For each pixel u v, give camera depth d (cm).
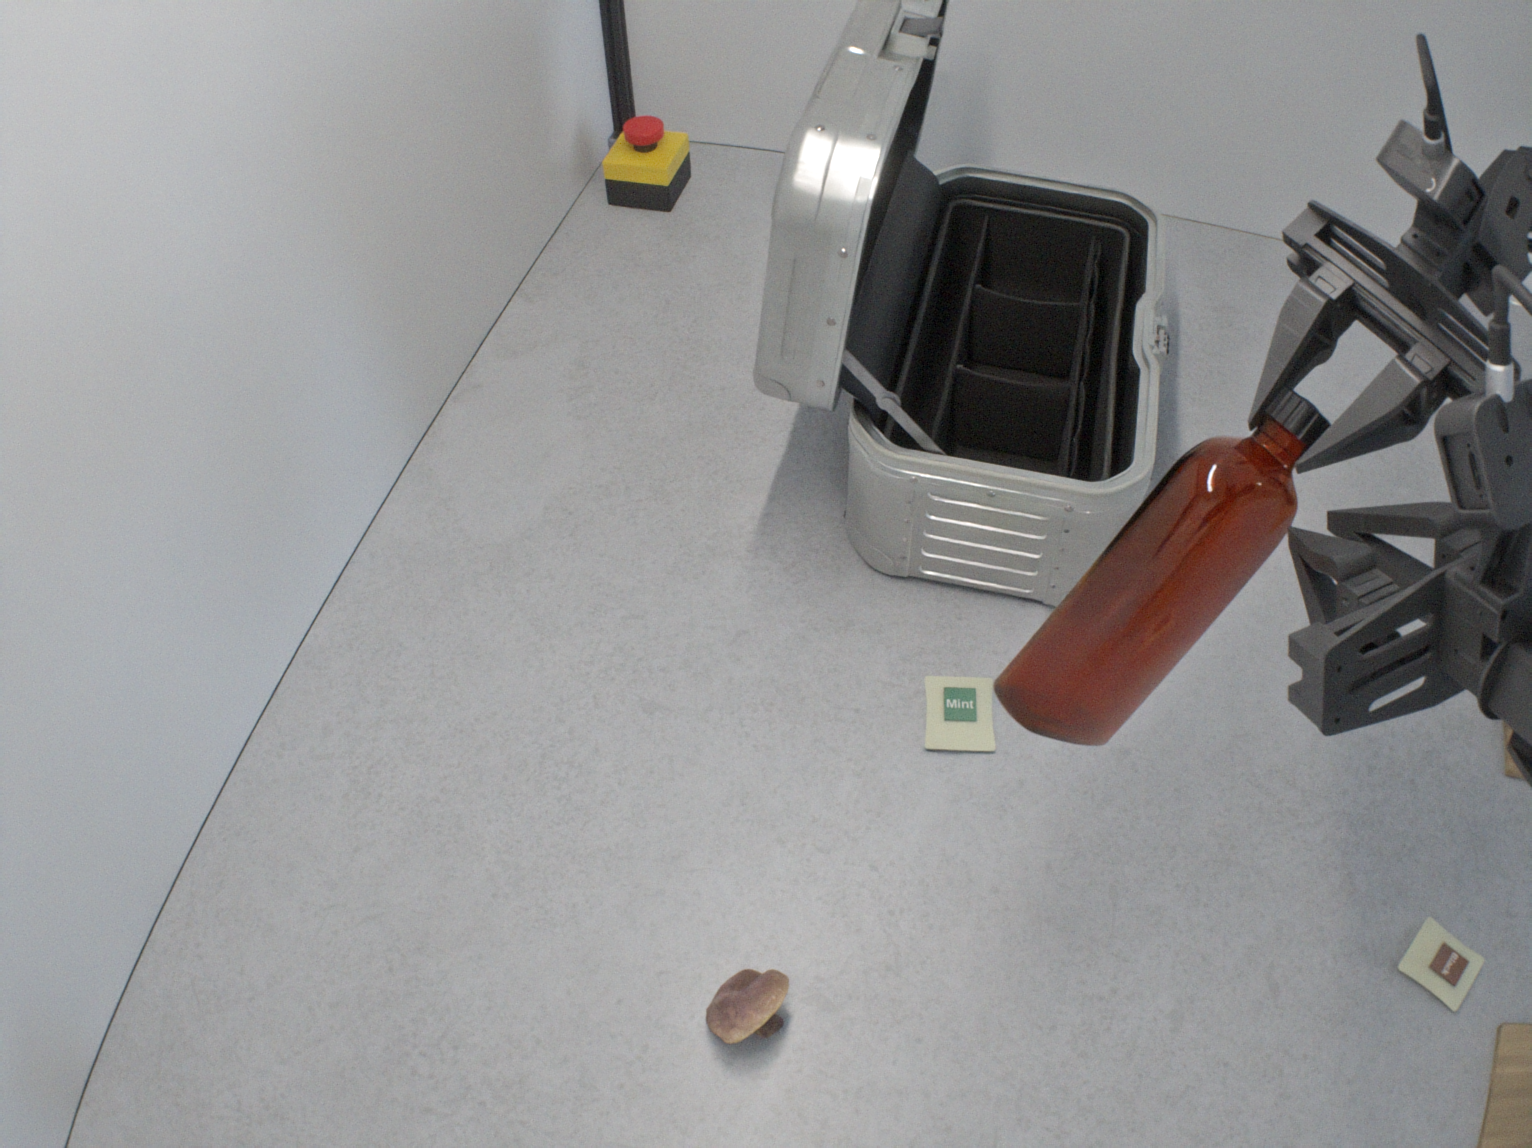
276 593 83.7
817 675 85.1
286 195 74.5
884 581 90.1
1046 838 76.6
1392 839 74.6
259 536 80.3
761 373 77.5
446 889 75.7
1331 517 53.5
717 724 82.9
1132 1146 63.5
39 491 57.7
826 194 66.5
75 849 64.7
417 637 88.2
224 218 68.8
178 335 67.2
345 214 82.0
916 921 73.5
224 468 74.7
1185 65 104.5
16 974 58.8
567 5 108.4
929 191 97.5
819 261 69.2
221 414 73.2
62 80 51.2
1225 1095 64.9
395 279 91.1
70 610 62.0
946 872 75.5
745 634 87.5
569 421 101.6
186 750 75.6
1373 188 107.0
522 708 84.2
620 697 84.5
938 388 100.0
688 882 75.7
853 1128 65.4
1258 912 72.3
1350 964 69.3
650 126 115.9
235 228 70.1
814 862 76.3
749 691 84.5
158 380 66.2
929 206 96.9
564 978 71.8
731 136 126.2
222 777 80.4
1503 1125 58.9
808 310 72.3
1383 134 102.1
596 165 125.0
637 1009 70.5
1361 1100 63.4
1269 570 89.3
